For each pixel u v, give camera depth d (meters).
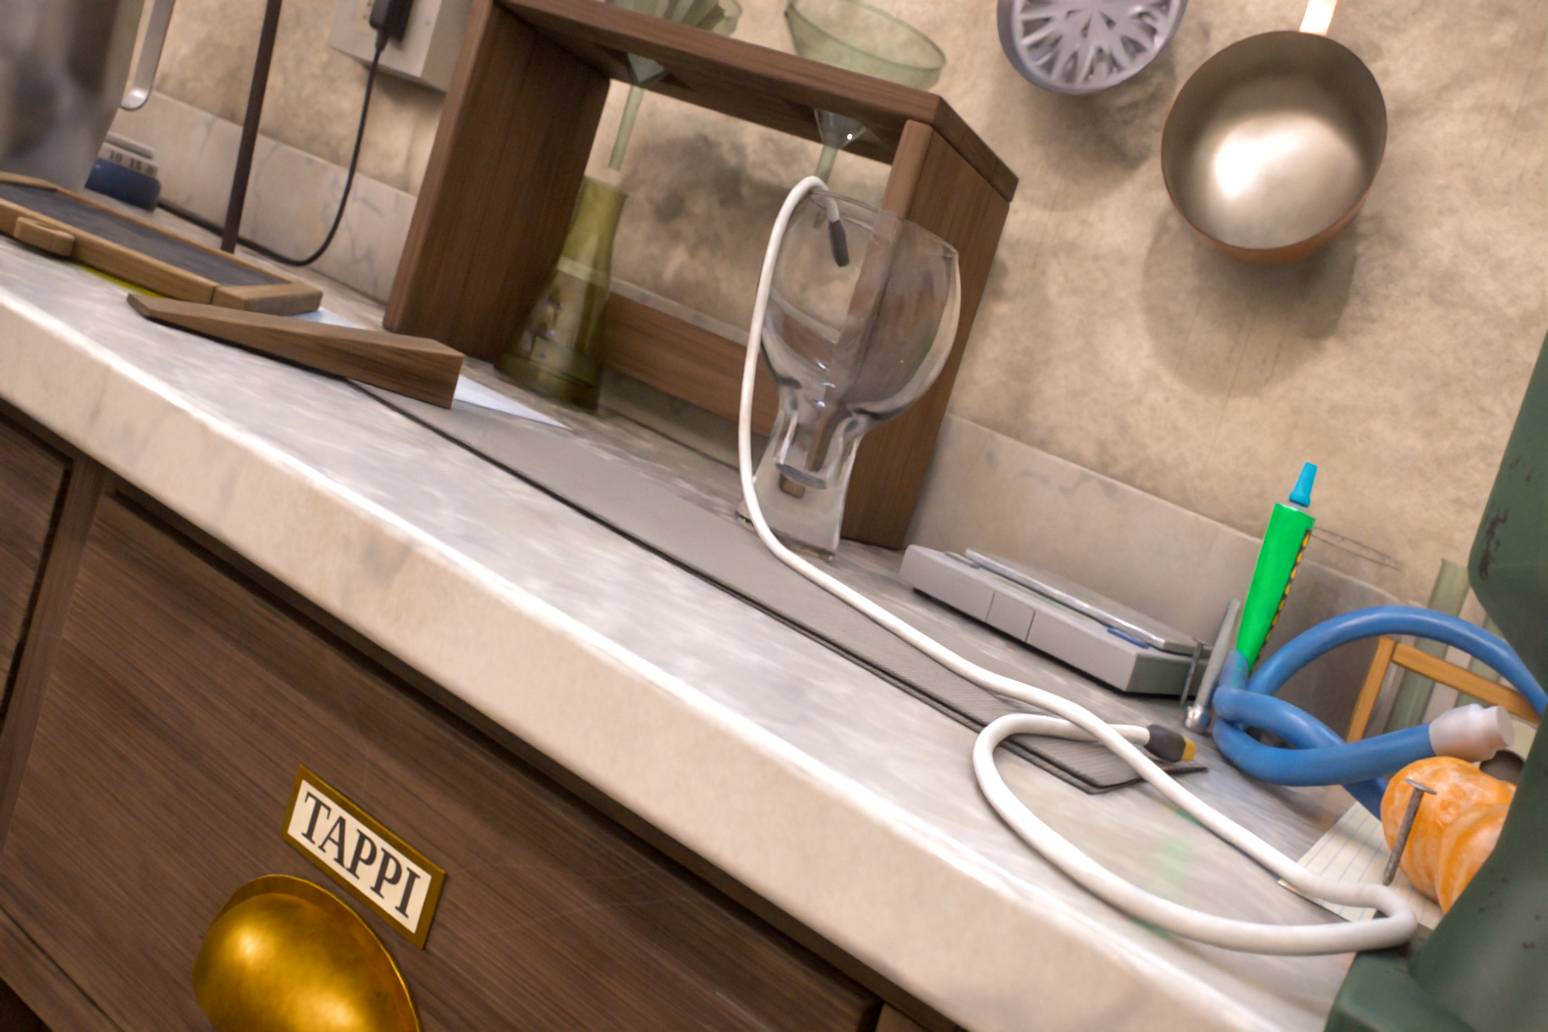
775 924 0.346
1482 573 0.275
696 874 0.359
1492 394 0.798
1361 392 0.833
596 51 0.977
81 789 0.478
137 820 0.462
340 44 1.235
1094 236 0.923
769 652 0.406
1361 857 0.477
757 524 0.611
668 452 0.931
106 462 0.439
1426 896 0.447
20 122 0.842
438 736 0.400
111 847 0.468
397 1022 0.393
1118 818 0.379
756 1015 0.342
